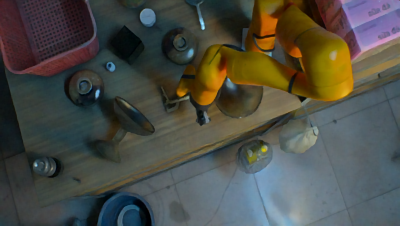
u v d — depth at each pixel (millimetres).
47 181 1451
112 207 2296
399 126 2492
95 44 1397
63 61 1374
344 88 832
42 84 1496
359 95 2420
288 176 2445
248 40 1417
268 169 2449
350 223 2413
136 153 1468
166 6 1540
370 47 1098
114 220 2395
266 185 2436
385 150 2472
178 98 1484
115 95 1494
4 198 2408
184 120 1485
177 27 1530
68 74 1502
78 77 1447
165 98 1495
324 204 2426
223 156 2455
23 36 1483
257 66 945
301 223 2410
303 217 2414
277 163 2454
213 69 1035
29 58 1470
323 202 2427
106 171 1458
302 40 884
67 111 1484
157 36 1525
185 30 1477
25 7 1533
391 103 2510
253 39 1319
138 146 1471
